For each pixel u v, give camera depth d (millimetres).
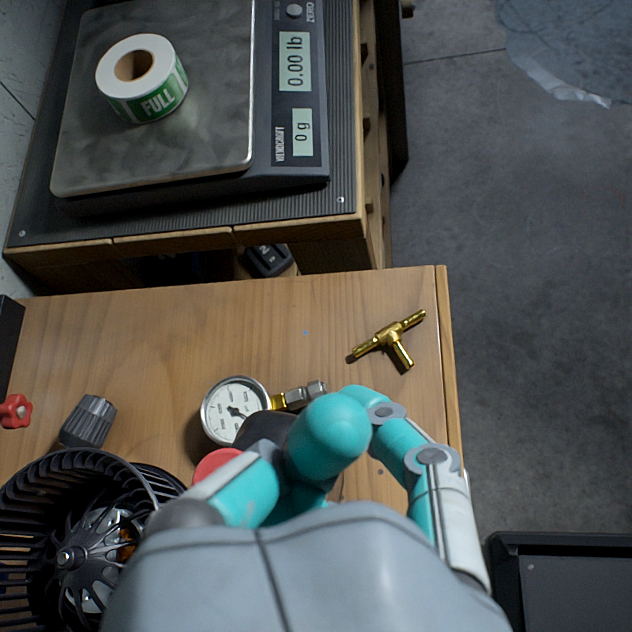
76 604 404
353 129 615
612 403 1342
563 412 1356
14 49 705
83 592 428
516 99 1719
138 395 592
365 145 988
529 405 1378
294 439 163
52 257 661
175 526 117
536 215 1562
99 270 694
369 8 1110
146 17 676
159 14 673
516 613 1017
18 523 446
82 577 399
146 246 635
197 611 98
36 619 428
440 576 107
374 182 955
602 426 1327
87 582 400
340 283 594
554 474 1310
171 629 96
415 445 186
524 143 1656
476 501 1322
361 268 675
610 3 1779
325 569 101
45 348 638
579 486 1290
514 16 1838
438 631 98
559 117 1665
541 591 1007
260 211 600
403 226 1633
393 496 504
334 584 99
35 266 687
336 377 556
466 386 1426
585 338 1411
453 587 109
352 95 634
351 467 521
